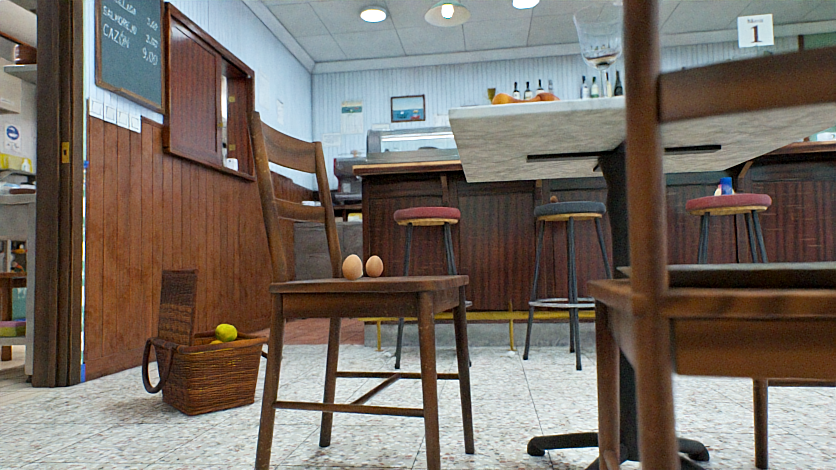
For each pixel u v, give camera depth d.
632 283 0.506
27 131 5.953
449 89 5.471
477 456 1.351
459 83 5.463
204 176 3.483
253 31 4.306
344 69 5.615
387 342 3.188
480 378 2.257
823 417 1.632
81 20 2.465
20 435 1.655
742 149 1.203
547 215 2.567
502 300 3.115
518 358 2.702
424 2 4.383
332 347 1.452
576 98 5.295
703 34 5.118
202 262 3.425
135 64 2.830
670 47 5.203
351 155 5.243
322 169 1.489
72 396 2.148
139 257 2.820
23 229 2.537
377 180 3.244
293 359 2.842
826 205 2.914
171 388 1.928
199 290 3.380
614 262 1.170
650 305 0.490
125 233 2.720
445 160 3.033
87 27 2.520
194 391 1.793
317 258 4.974
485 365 2.539
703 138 1.081
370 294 1.104
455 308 1.377
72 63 2.409
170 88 3.064
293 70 5.160
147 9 2.950
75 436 1.622
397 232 3.219
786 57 0.435
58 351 2.336
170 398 1.941
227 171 3.689
